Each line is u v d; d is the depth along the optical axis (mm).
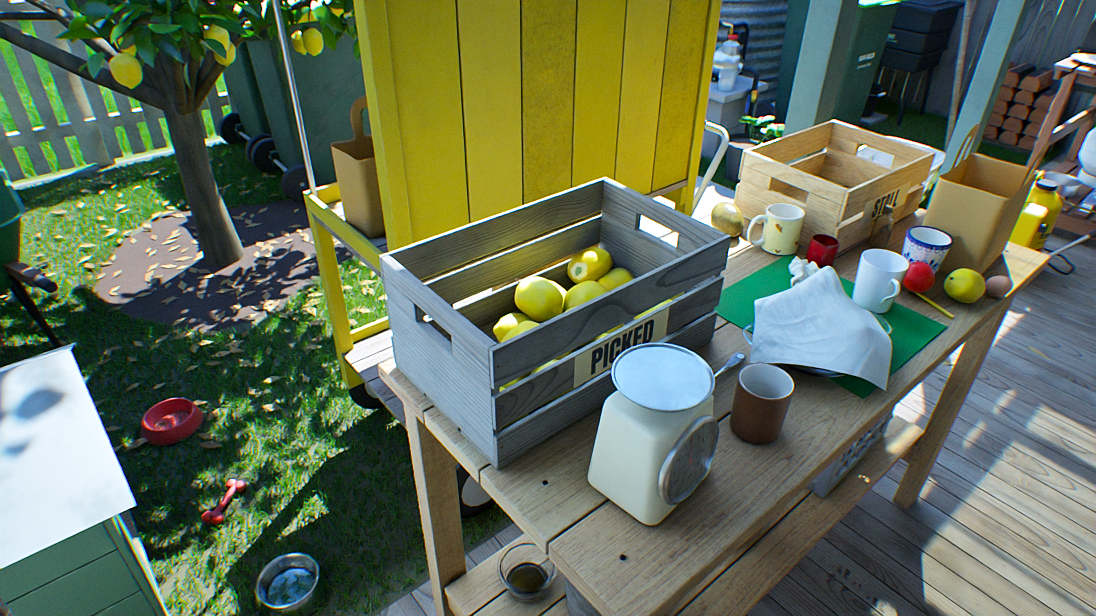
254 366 2394
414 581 1717
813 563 1780
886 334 1134
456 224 1431
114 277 2887
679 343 1133
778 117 4438
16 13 2563
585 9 1401
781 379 1005
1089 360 2523
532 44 1353
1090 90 3055
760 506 908
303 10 2211
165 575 1716
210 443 2076
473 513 1860
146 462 2010
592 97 1527
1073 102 4245
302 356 2426
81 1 2351
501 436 919
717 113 3918
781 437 1016
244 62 3596
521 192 1513
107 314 2656
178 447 2084
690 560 837
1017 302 2848
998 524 1891
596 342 976
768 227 1459
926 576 1751
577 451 986
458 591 1439
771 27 4468
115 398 2257
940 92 4843
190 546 1790
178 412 2197
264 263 2995
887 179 1471
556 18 1363
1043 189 2813
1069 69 2850
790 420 1047
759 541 1558
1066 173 3711
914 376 1140
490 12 1257
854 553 1807
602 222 1310
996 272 1432
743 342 1211
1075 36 4118
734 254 1476
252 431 2148
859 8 3753
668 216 1165
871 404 1080
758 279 1386
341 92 3429
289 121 3347
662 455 815
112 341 2519
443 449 1254
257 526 1825
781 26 4510
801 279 1349
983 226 1327
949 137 3894
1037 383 2407
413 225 1359
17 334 2517
